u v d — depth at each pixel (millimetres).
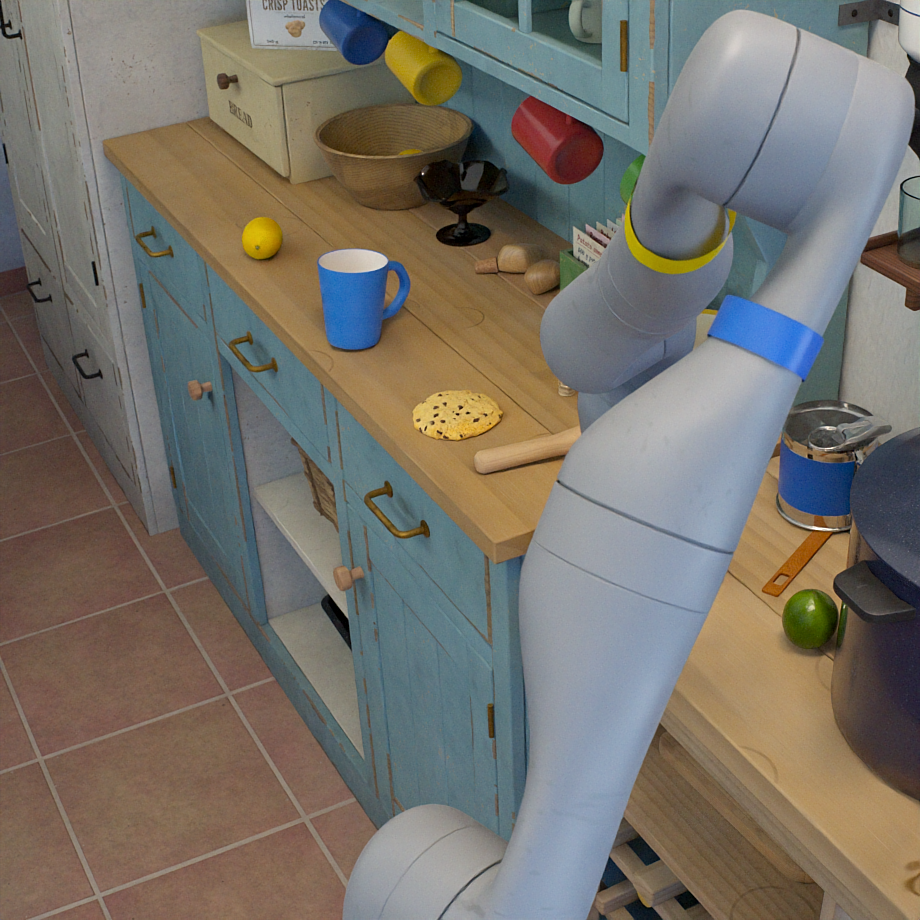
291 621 2695
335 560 2357
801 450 1462
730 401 658
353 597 2092
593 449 678
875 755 1188
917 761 1148
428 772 2031
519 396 1770
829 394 1681
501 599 1597
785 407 671
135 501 3146
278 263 2134
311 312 1991
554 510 687
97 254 2763
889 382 1619
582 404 1037
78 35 2547
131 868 2307
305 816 2396
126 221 2757
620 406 690
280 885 2267
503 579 1576
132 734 2581
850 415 1515
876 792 1185
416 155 2176
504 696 1672
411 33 1805
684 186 690
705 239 795
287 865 2303
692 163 662
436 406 1722
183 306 2516
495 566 1585
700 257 788
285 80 2299
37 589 2963
